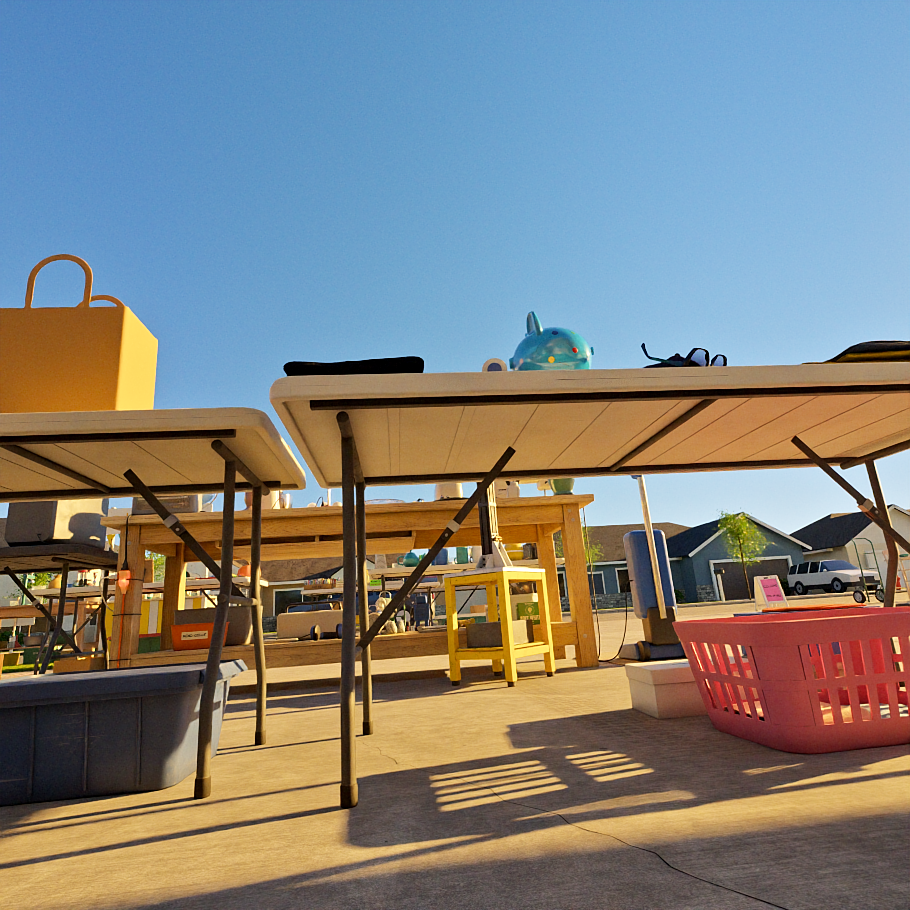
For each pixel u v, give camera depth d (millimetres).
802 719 1059
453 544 3514
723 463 1843
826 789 866
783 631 1068
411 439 1387
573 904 581
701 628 1270
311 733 1597
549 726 1465
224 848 797
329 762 1248
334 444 1384
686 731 1306
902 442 1649
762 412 1368
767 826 743
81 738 1113
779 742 1087
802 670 1066
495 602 2792
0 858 822
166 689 1127
